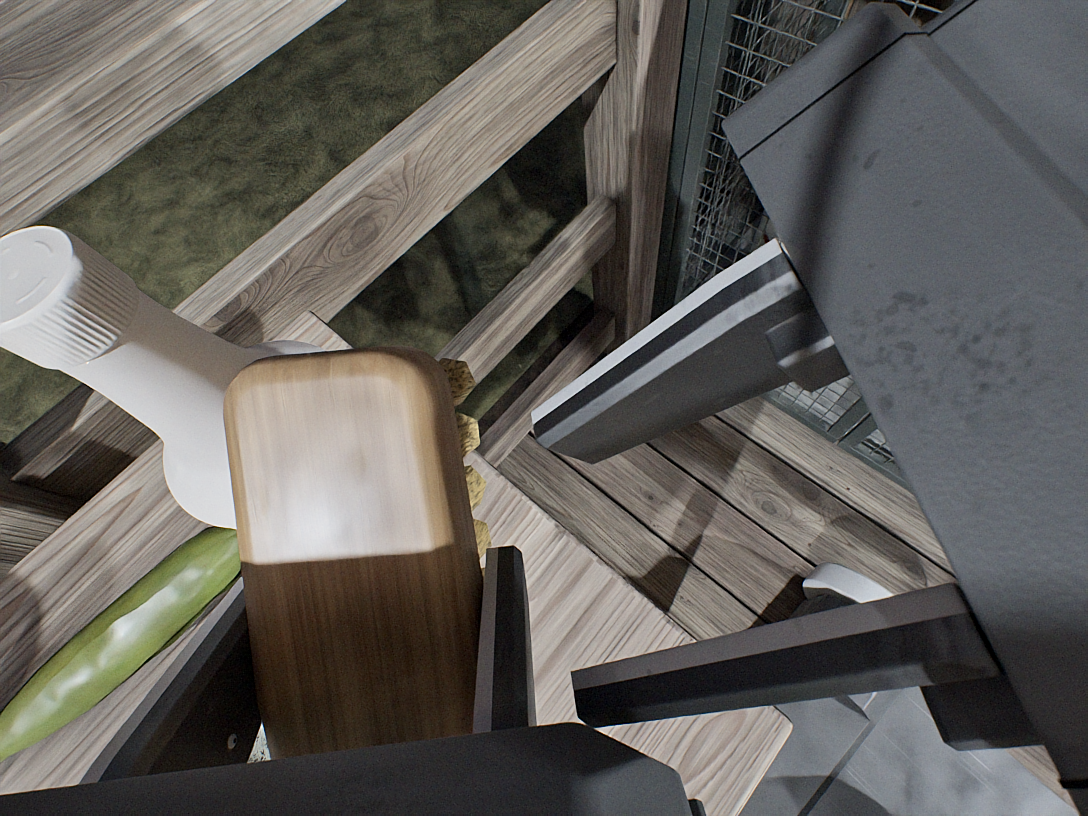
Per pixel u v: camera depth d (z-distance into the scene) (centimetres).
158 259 156.8
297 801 6.7
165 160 175.1
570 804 6.4
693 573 103.3
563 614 27.7
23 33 26.0
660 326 9.4
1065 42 5.5
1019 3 5.9
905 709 76.6
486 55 49.7
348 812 6.5
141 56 25.0
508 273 139.8
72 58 24.6
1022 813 70.5
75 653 26.3
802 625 6.5
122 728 9.2
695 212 86.7
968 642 5.4
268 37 28.5
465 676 11.3
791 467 110.6
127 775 8.4
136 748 8.8
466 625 11.3
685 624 99.8
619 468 113.6
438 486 10.8
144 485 33.6
